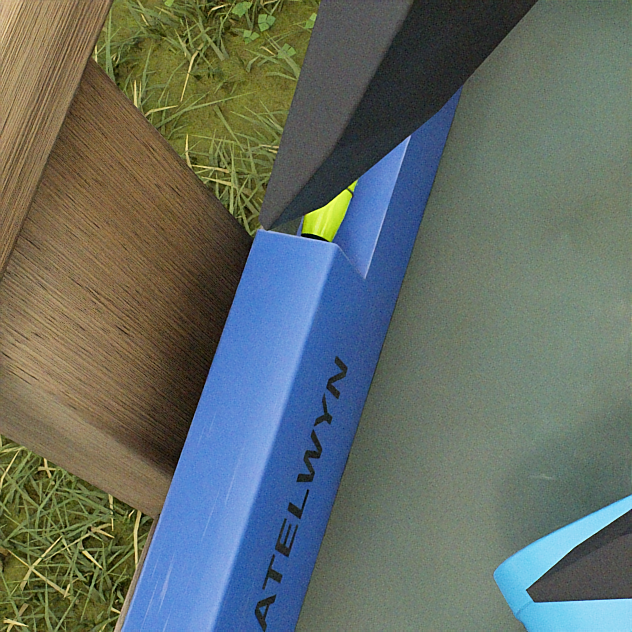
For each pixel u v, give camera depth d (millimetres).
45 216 327
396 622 384
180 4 2035
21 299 325
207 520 353
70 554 1718
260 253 373
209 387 365
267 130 1910
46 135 303
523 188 415
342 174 154
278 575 373
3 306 319
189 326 397
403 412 403
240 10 1962
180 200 379
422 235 420
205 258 398
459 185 421
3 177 293
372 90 138
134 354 374
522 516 384
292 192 149
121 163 350
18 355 328
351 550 394
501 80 429
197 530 353
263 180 1870
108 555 1766
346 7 134
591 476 382
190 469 359
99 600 1763
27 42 291
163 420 395
